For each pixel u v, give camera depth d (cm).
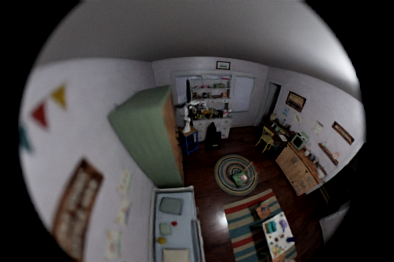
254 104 317.5
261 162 234.9
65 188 21.7
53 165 18.1
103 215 42.9
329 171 71.1
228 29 42.0
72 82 30.6
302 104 144.9
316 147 114.9
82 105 43.4
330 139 77.0
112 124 77.9
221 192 187.7
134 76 127.2
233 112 335.0
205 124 274.3
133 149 102.8
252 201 158.4
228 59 215.9
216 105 297.1
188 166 250.0
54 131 21.3
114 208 58.3
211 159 263.5
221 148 293.5
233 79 254.0
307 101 129.0
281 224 75.8
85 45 20.9
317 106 103.7
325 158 87.3
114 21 16.8
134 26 27.8
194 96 261.5
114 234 42.3
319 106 98.3
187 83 256.5
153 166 128.4
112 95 80.1
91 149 51.7
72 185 27.2
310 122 130.0
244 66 228.4
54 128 21.3
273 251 47.2
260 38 44.1
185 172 235.9
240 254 78.4
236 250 86.7
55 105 20.8
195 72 235.3
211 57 211.9
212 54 169.3
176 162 136.8
